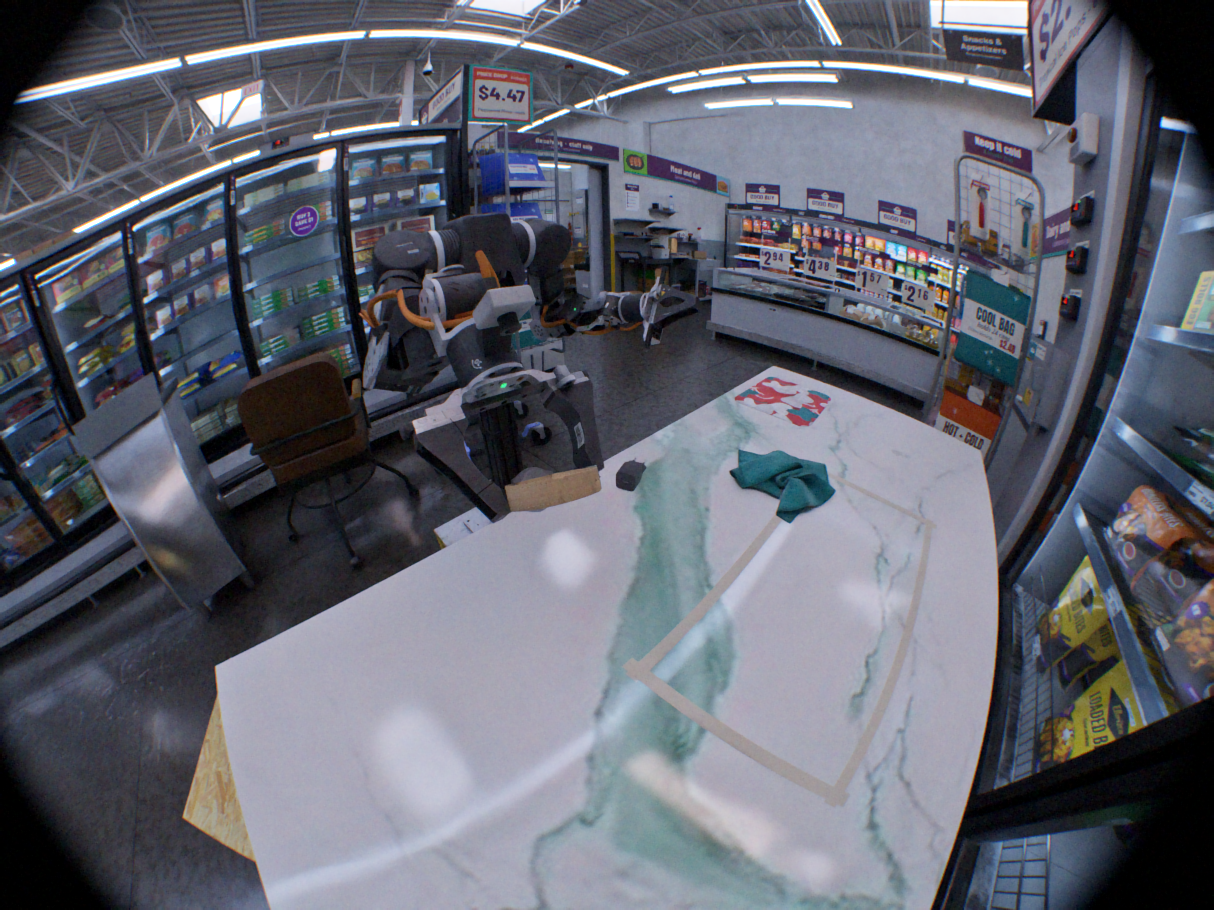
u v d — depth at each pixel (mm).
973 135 424
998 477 884
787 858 128
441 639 355
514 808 200
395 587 412
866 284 3374
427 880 116
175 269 934
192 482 843
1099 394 226
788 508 509
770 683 297
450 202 2034
